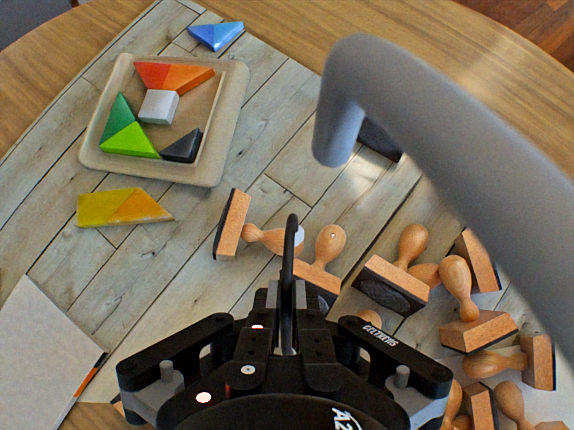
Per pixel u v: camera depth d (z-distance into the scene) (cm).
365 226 45.0
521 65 51.3
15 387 39.2
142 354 14.6
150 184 47.4
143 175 46.2
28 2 101.3
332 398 12.1
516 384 39.2
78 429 39.4
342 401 12.5
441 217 45.0
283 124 49.0
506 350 40.4
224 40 52.0
